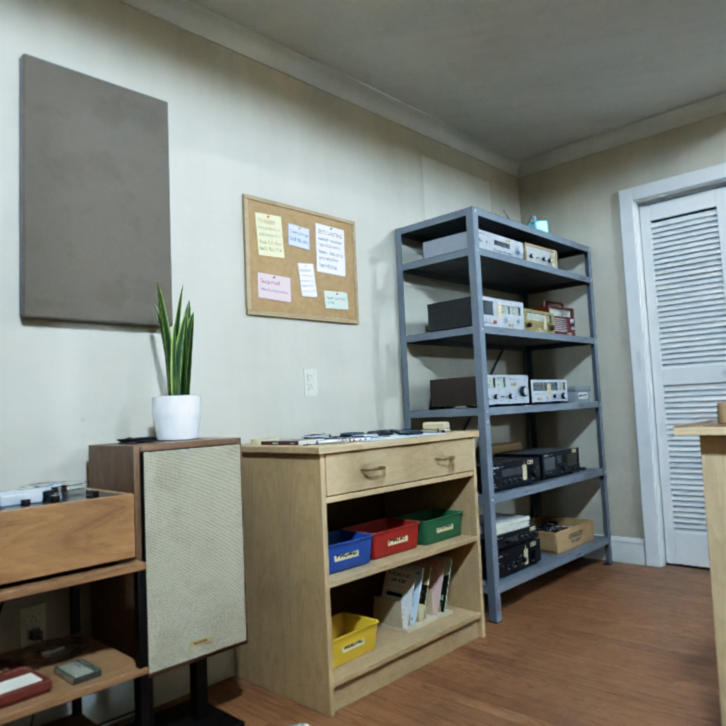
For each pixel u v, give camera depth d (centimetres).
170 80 229.6
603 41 269.2
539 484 303.5
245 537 223.5
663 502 347.6
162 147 219.9
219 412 233.1
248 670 220.9
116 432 204.5
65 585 141.7
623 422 359.1
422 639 226.3
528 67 287.9
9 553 136.1
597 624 260.7
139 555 169.4
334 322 278.7
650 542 345.9
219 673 222.3
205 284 233.3
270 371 251.6
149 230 213.8
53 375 191.9
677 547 342.2
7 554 135.8
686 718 181.1
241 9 236.9
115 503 153.8
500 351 376.2
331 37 257.7
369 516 281.4
